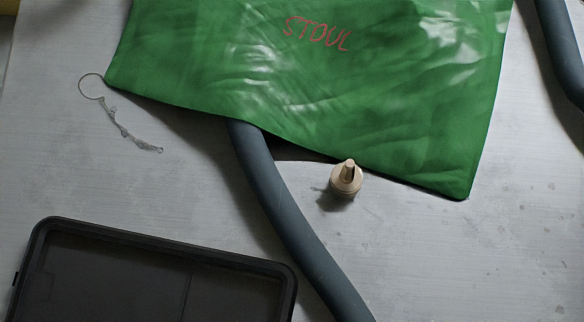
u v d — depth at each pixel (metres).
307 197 0.653
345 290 0.605
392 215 0.650
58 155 0.658
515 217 0.652
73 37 0.694
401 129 0.655
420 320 0.623
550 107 0.685
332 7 0.667
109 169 0.655
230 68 0.653
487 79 0.666
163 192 0.650
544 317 0.626
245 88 0.649
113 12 0.703
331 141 0.658
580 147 0.674
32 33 0.694
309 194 0.653
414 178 0.655
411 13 0.657
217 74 0.653
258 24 0.664
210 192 0.652
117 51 0.683
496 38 0.686
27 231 0.636
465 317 0.624
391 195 0.655
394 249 0.641
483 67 0.665
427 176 0.653
